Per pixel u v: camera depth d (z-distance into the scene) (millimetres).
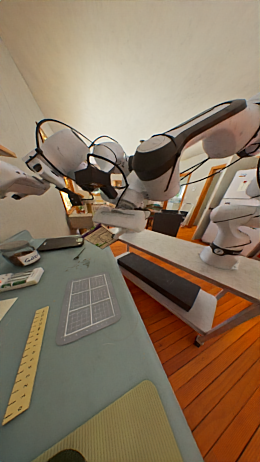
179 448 113
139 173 216
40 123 260
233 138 222
